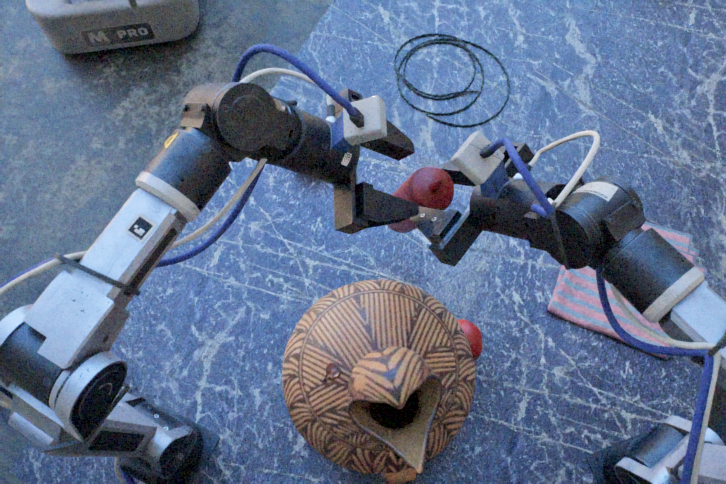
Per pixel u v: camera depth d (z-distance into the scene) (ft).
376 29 3.950
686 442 2.508
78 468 3.036
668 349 1.862
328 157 2.148
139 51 6.762
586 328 3.263
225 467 3.033
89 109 6.507
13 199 6.148
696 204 3.509
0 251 5.956
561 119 3.709
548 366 3.195
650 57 3.861
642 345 1.947
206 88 1.988
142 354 3.231
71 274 1.820
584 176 3.575
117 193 6.163
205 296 3.339
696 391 3.146
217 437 3.069
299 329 2.746
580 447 3.055
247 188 2.135
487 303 3.315
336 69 3.846
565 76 3.816
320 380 2.574
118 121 6.454
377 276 3.372
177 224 1.905
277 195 3.546
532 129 3.687
